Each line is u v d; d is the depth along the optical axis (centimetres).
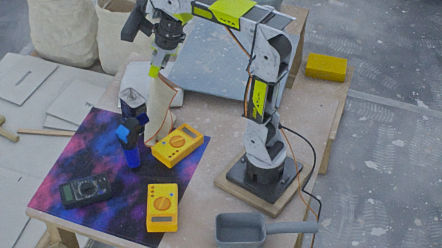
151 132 160.6
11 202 230.6
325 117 171.1
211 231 144.6
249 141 144.6
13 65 289.4
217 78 176.2
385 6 344.1
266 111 143.5
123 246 141.7
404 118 280.9
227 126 168.5
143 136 165.6
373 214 243.0
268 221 146.7
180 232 144.4
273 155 145.2
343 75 257.2
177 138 161.1
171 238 143.1
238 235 143.4
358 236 235.7
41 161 247.1
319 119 170.5
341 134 273.7
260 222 142.8
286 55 125.5
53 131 257.3
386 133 274.2
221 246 137.4
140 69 183.9
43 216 146.8
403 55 313.2
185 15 135.8
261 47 123.3
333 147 268.2
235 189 151.2
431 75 302.5
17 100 270.5
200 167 158.3
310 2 344.8
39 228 224.0
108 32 274.5
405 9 342.6
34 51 311.1
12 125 261.2
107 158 160.1
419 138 272.1
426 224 239.0
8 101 271.4
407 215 242.4
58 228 154.3
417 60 310.6
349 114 282.5
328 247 232.3
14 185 236.5
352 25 330.3
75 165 158.3
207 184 154.5
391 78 300.4
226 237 143.0
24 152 250.4
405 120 280.0
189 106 173.8
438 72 304.3
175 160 157.6
